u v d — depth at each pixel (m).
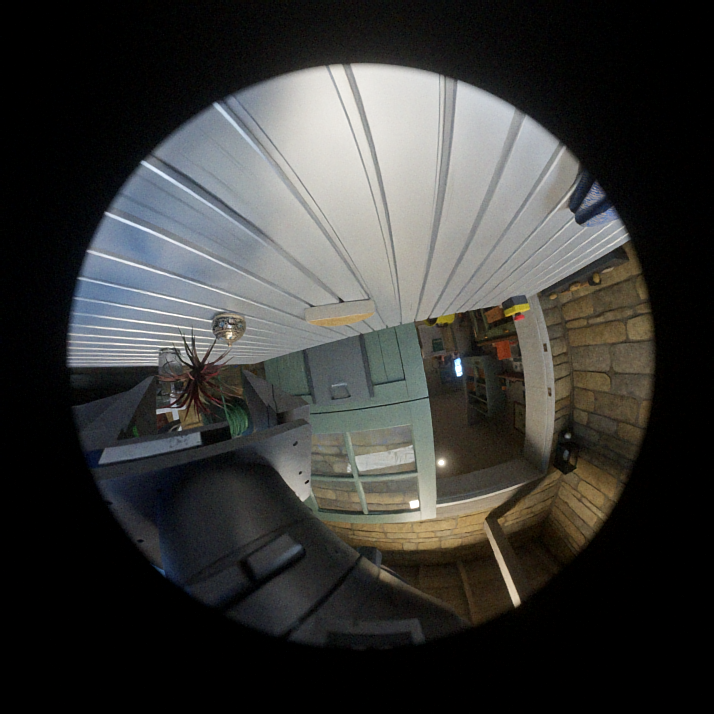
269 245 0.114
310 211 0.093
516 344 1.293
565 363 0.588
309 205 0.092
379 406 0.793
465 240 0.139
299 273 0.170
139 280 0.060
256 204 0.068
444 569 0.631
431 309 0.423
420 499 0.716
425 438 0.739
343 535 0.996
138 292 0.069
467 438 2.030
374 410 0.794
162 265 0.068
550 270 0.178
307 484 0.079
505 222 0.098
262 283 0.167
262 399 0.091
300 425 0.067
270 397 0.096
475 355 2.198
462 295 0.330
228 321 0.197
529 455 0.777
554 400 0.602
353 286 0.234
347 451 0.816
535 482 0.578
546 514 0.472
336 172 0.062
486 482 0.811
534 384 0.793
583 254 0.095
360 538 0.947
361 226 0.117
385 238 0.149
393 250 0.160
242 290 0.165
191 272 0.097
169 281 0.088
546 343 0.641
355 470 0.801
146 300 0.086
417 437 0.747
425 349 3.859
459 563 0.608
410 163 0.057
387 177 0.069
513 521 0.584
